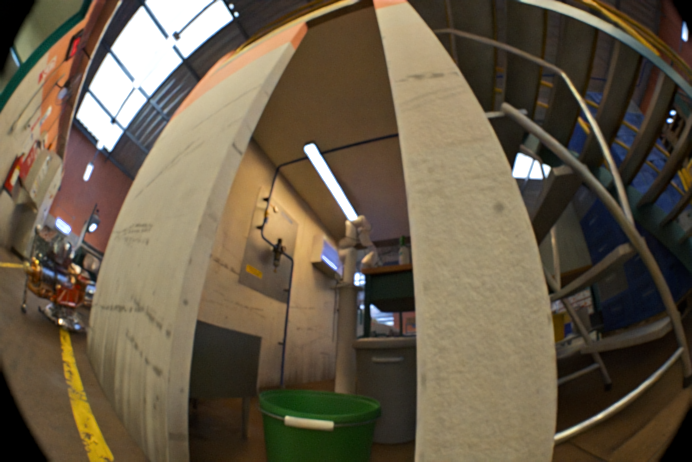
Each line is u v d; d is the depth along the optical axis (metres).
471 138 0.315
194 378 0.468
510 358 0.176
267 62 0.892
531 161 6.267
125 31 2.623
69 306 0.642
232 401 0.992
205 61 4.367
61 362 0.247
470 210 0.267
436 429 0.168
